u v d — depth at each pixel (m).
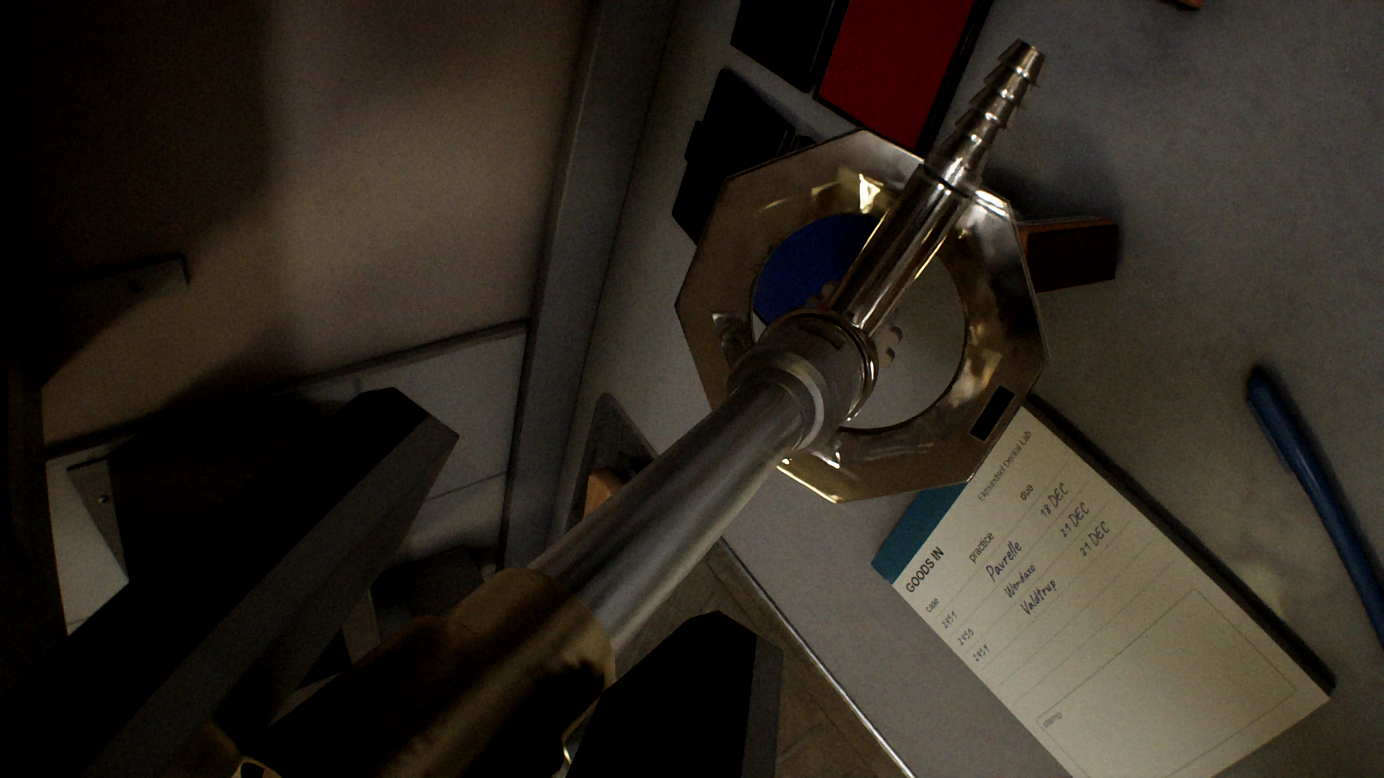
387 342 0.509
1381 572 0.207
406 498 0.053
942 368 0.357
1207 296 0.247
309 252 0.416
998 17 0.283
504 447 0.678
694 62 0.438
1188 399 0.262
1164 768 0.288
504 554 0.796
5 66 0.229
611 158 0.496
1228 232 0.234
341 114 0.370
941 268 0.343
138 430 0.401
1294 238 0.215
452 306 0.527
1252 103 0.214
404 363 0.521
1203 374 0.255
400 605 0.684
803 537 0.473
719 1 0.408
